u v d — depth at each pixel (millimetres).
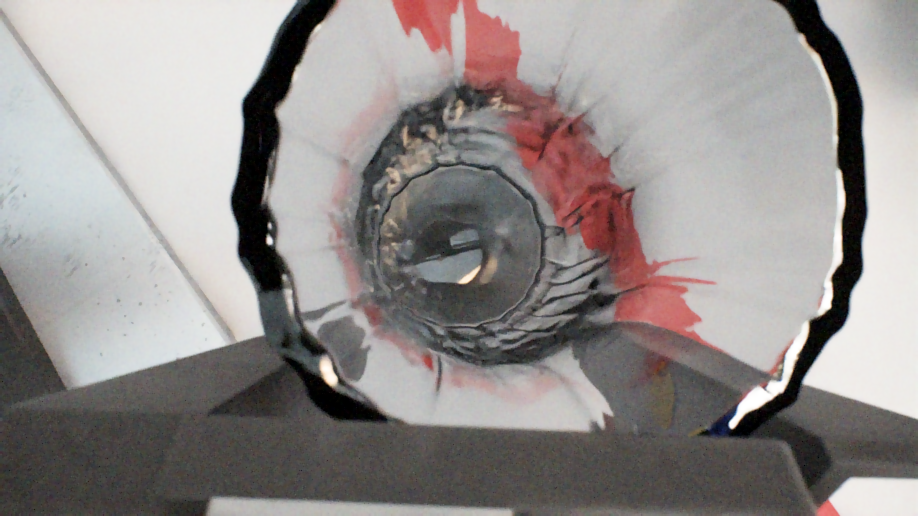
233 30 260
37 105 246
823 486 55
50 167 246
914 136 272
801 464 57
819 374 270
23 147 245
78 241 246
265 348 91
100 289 247
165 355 248
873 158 271
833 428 58
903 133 272
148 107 258
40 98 246
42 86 246
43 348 245
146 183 258
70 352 246
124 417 54
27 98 245
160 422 53
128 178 258
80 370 247
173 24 259
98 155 249
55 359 246
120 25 258
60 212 246
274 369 75
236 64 260
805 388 78
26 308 246
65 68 257
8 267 245
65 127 246
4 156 245
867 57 271
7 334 236
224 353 86
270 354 86
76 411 54
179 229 259
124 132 258
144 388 63
